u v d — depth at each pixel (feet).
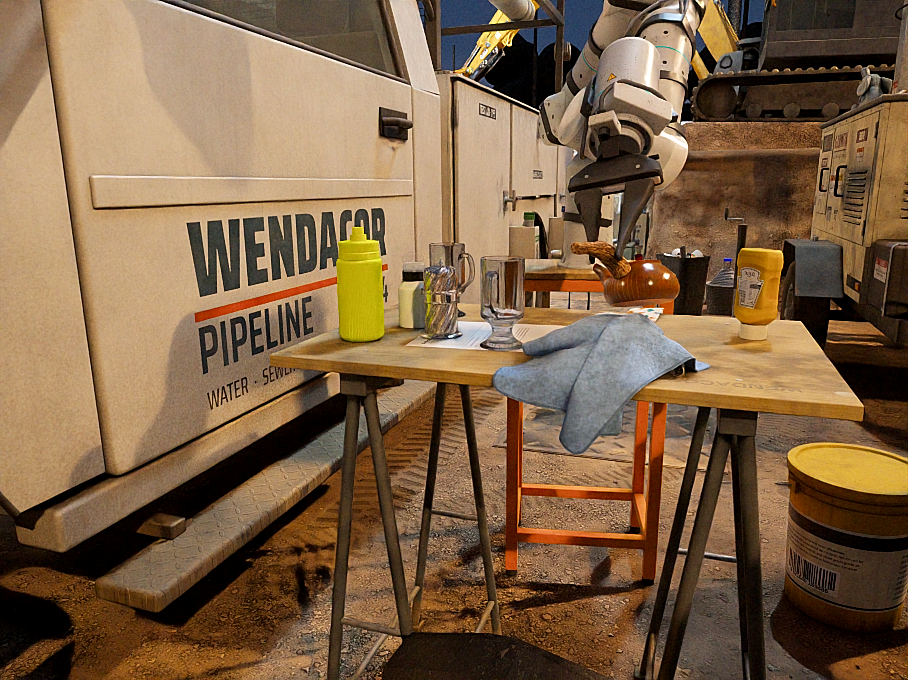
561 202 14.409
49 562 6.369
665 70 3.827
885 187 9.782
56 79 3.157
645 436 6.552
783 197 19.340
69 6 3.171
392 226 6.714
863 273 10.117
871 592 5.151
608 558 6.351
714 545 6.565
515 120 10.429
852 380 11.981
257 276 4.682
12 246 3.004
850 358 13.487
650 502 5.722
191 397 4.141
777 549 6.481
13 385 3.054
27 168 3.046
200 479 8.147
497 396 11.253
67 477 3.358
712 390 2.726
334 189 5.556
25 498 3.149
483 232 9.257
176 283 3.954
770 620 5.432
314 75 5.191
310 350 3.452
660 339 2.934
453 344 3.550
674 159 3.721
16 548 6.621
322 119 5.344
